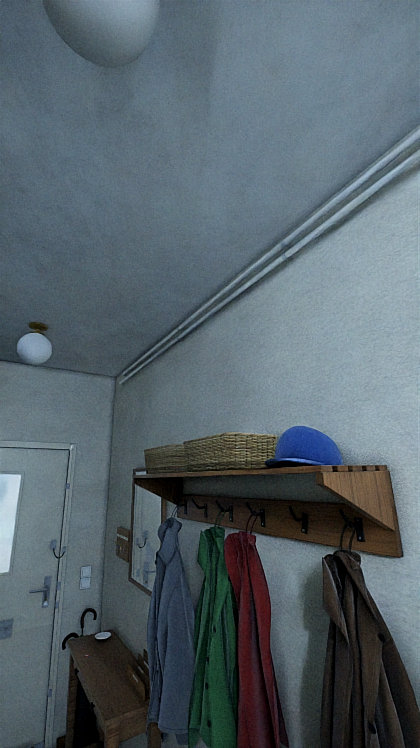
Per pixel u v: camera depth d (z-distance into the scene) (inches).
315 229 44.69
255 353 54.69
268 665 37.52
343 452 38.00
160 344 86.84
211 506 57.39
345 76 31.10
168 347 82.76
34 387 107.82
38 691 87.50
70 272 60.90
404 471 31.91
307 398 43.81
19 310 73.98
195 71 30.60
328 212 45.43
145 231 51.23
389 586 31.33
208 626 45.77
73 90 31.83
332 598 29.71
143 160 39.54
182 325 76.59
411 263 34.36
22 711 84.44
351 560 30.41
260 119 35.10
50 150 37.85
